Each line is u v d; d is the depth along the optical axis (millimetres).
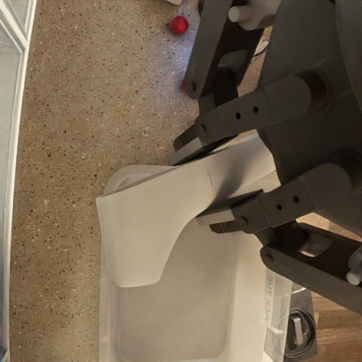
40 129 411
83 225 424
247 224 140
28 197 410
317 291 118
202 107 147
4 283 196
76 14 415
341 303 109
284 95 92
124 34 427
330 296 113
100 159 426
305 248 139
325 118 92
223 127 132
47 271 416
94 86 422
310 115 95
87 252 425
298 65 93
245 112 111
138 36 431
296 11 87
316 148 99
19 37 177
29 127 409
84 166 422
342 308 1540
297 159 107
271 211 118
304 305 1166
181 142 172
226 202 170
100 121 425
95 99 423
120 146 430
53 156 415
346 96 84
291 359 1161
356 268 103
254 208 133
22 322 411
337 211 100
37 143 411
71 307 423
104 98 425
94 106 423
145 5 431
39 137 411
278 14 93
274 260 134
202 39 123
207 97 141
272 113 100
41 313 416
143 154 436
